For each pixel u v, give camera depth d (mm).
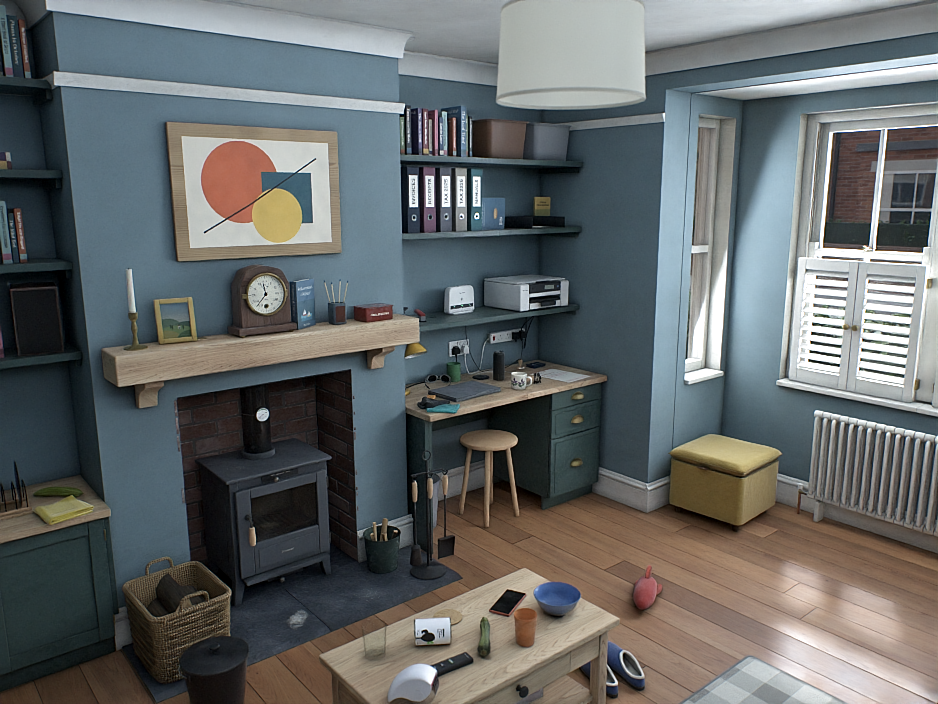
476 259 4389
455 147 3832
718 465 4028
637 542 3925
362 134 3363
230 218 3015
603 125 4182
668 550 3835
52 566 2753
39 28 2718
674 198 4036
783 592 3427
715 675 2834
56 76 2565
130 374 2702
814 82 3629
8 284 2910
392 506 3793
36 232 2943
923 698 2703
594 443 4453
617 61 1590
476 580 3540
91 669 2876
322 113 3225
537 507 4371
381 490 3733
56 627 2794
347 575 3563
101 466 2869
